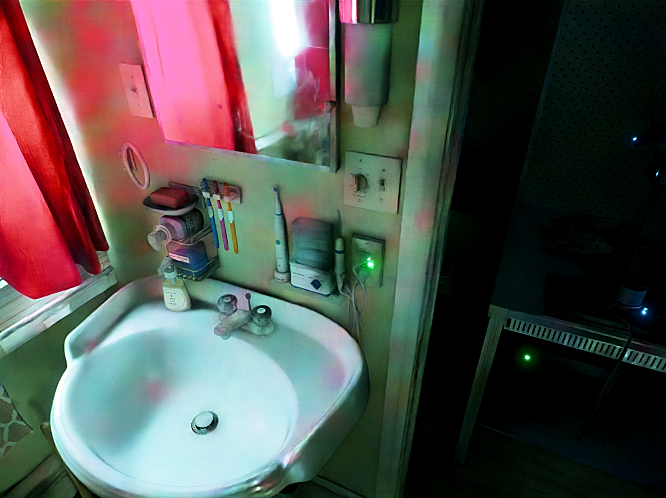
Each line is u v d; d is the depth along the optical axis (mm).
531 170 1639
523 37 1775
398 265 862
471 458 1640
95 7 889
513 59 1829
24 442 1340
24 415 1319
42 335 1313
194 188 1017
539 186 1656
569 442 1445
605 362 1426
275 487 742
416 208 781
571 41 1389
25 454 1353
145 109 963
